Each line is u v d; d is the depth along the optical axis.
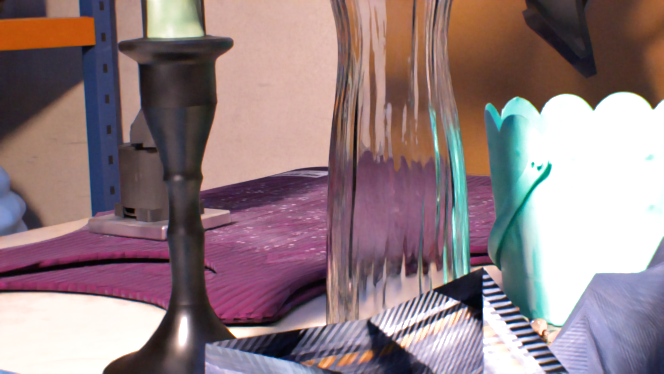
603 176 0.701
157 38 0.623
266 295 0.781
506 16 1.310
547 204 0.725
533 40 1.298
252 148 2.145
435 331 0.186
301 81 2.065
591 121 0.870
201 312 0.652
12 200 2.168
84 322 0.787
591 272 0.718
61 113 2.406
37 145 2.458
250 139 2.144
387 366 0.180
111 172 2.251
